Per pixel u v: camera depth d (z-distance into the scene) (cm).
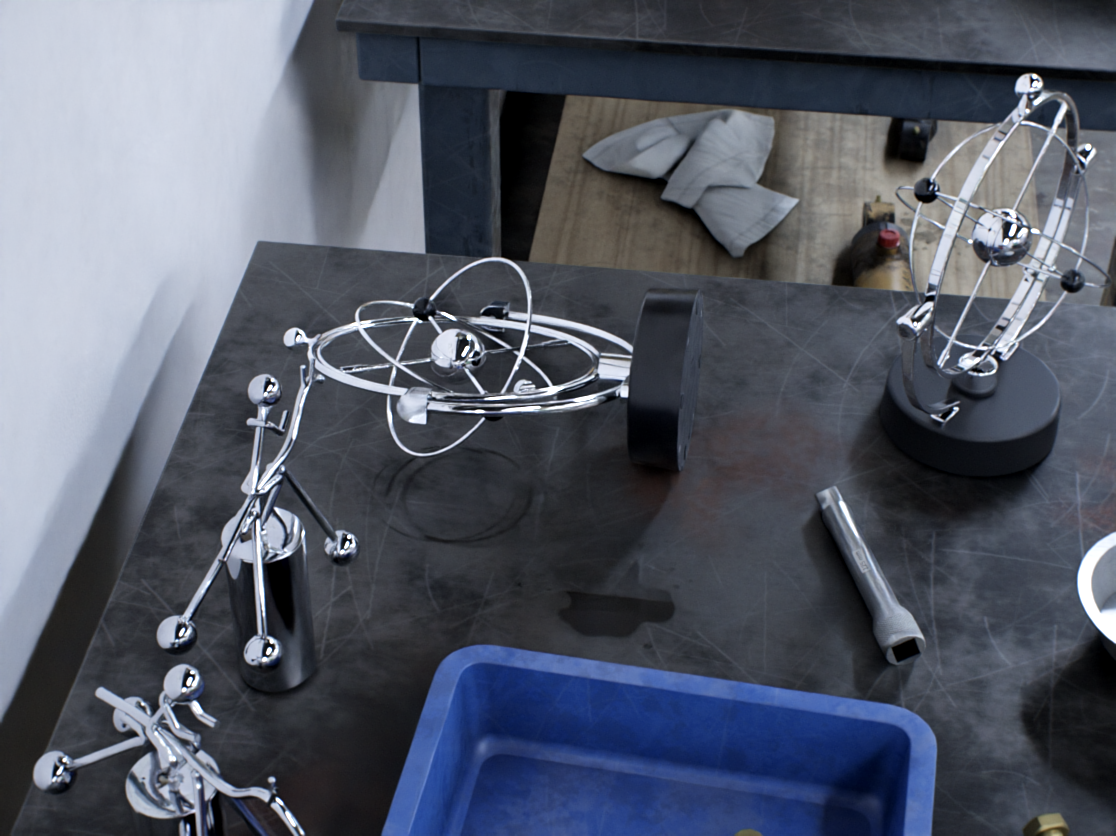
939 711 103.4
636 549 112.4
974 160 274.8
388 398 121.3
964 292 251.9
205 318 146.8
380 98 205.8
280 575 99.0
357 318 115.6
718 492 116.0
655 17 158.1
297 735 102.1
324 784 99.7
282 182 166.8
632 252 258.3
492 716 100.3
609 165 273.2
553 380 123.8
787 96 158.4
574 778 99.5
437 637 107.3
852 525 111.6
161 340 136.4
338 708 103.5
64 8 112.6
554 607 109.0
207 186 144.4
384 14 158.3
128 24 123.8
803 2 160.0
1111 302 173.8
